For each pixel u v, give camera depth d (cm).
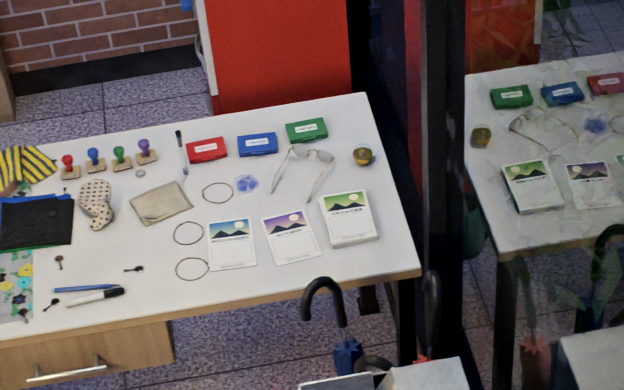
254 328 359.6
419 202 313.2
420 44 252.0
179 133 287.1
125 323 266.2
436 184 272.1
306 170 294.0
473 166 240.7
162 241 280.6
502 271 230.3
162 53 442.3
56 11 423.6
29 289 272.7
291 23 330.5
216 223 283.3
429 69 250.9
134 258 277.4
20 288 273.1
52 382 275.3
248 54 334.8
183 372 349.8
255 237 279.5
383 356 349.0
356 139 300.6
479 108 226.8
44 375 267.9
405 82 303.7
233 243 278.4
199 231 282.1
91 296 268.2
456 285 280.5
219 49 332.2
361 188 288.4
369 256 272.9
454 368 232.3
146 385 347.4
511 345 233.0
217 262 274.6
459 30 232.4
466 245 261.0
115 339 269.5
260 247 277.2
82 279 273.9
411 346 288.7
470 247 257.0
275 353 352.5
